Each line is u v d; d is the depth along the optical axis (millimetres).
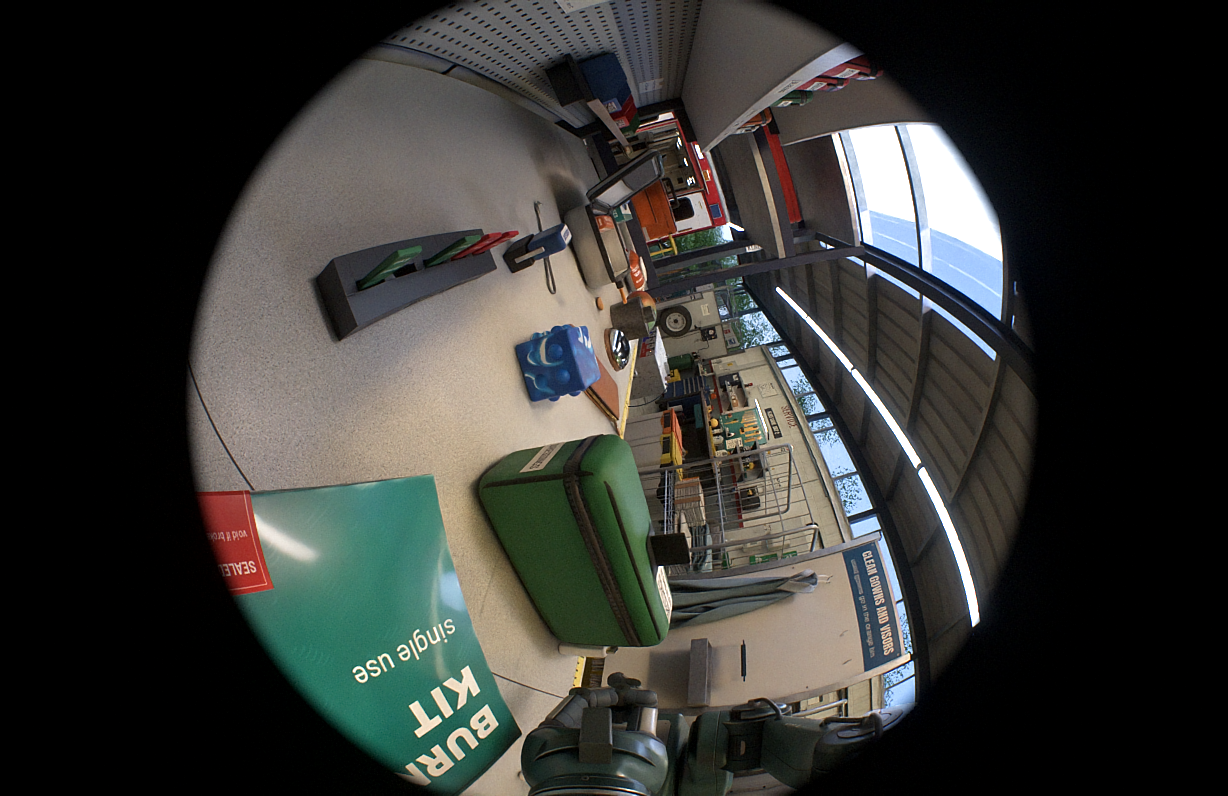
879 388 3502
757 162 946
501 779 126
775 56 185
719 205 4329
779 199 1013
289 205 101
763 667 1003
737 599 1238
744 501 4287
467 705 97
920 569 2359
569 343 332
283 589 50
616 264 810
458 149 280
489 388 295
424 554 114
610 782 68
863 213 2511
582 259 595
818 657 920
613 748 93
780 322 8500
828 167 954
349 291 137
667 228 1395
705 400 5688
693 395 5886
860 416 4384
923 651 1524
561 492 215
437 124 240
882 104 261
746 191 1242
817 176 1093
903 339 2640
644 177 634
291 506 65
